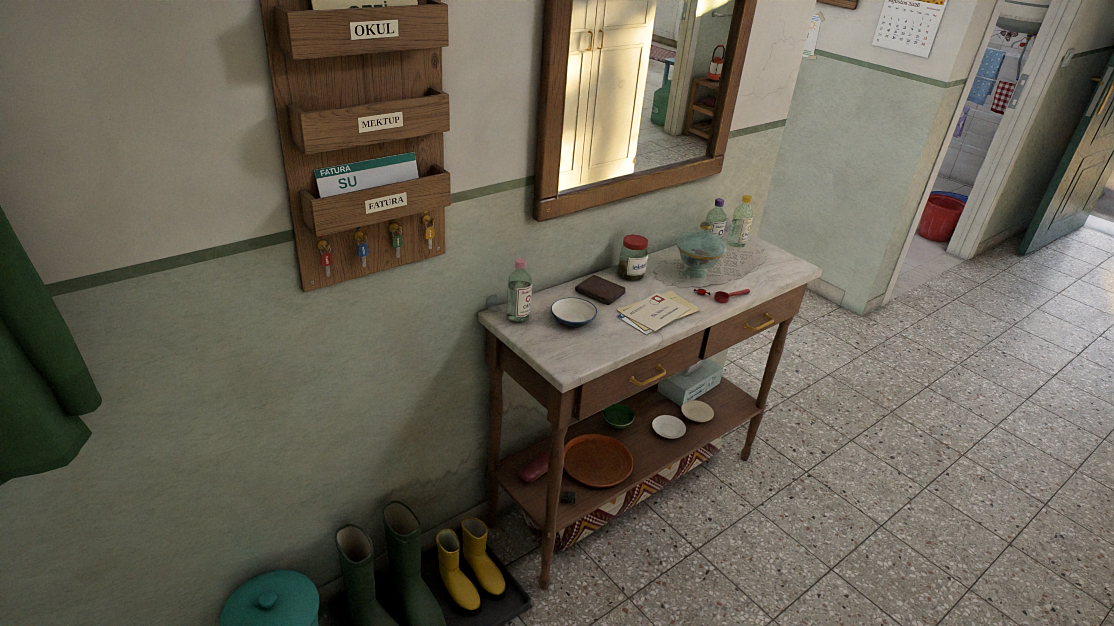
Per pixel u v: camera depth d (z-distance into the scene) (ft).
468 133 5.016
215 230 4.209
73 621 4.868
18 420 3.605
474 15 4.611
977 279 12.917
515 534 7.282
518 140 5.330
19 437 3.639
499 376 6.220
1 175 3.428
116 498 4.632
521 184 5.553
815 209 11.602
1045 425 9.424
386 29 4.043
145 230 3.961
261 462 5.239
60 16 3.283
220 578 5.522
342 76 4.212
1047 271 13.406
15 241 3.348
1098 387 10.264
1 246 3.310
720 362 9.140
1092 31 12.018
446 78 4.700
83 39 3.378
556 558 7.065
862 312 11.468
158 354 4.349
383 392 5.677
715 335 6.316
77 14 3.319
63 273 3.802
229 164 4.079
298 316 4.848
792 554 7.312
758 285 6.621
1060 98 12.607
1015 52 15.553
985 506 8.088
